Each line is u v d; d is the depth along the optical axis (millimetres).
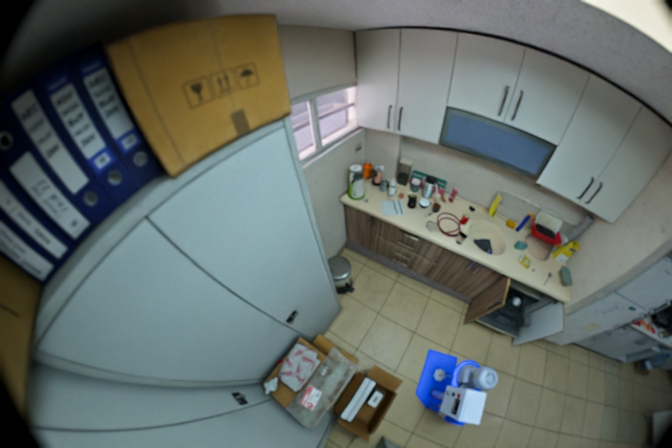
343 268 1784
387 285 2080
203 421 331
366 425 1057
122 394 167
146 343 267
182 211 315
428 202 1689
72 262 127
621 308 469
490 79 780
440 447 842
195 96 239
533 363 1145
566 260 1065
